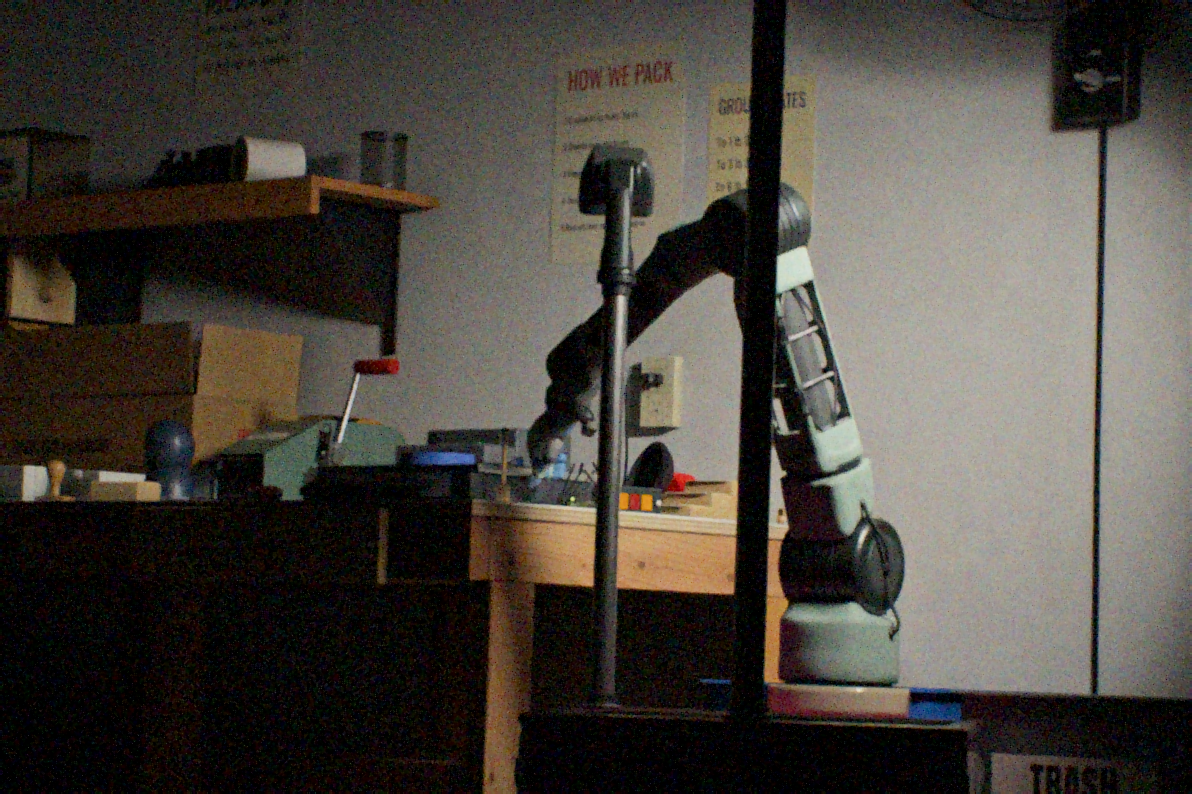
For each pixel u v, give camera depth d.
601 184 4.564
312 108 6.234
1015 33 5.258
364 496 5.041
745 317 4.120
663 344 5.661
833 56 5.479
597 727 4.053
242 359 6.032
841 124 5.459
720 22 5.634
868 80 5.431
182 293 6.421
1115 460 5.086
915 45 5.377
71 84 6.670
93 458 6.108
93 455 6.109
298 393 6.147
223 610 6.287
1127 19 5.079
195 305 6.396
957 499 5.263
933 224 5.330
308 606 6.147
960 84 5.316
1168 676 5.001
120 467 6.060
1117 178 5.120
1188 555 4.995
